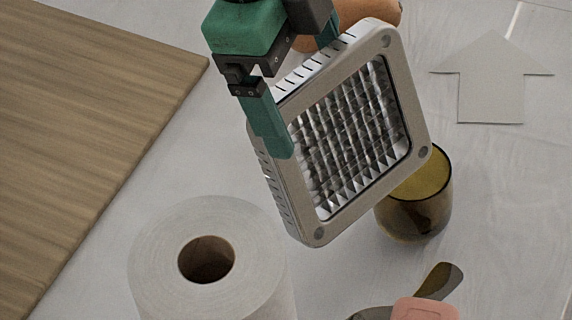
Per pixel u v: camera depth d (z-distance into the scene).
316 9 0.901
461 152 1.309
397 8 1.400
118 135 1.351
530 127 1.321
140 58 1.421
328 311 1.204
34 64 1.431
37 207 1.300
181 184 1.318
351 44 0.995
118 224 1.293
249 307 0.941
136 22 1.477
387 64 1.023
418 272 1.222
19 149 1.352
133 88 1.393
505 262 1.219
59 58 1.433
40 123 1.373
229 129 1.360
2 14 1.488
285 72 1.404
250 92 0.907
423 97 1.362
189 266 1.002
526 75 1.367
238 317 0.937
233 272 0.962
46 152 1.346
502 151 1.305
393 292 1.210
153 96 1.382
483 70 1.375
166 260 0.975
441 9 1.443
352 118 1.025
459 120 1.334
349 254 1.243
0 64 1.436
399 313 1.162
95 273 1.257
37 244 1.270
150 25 1.472
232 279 0.959
